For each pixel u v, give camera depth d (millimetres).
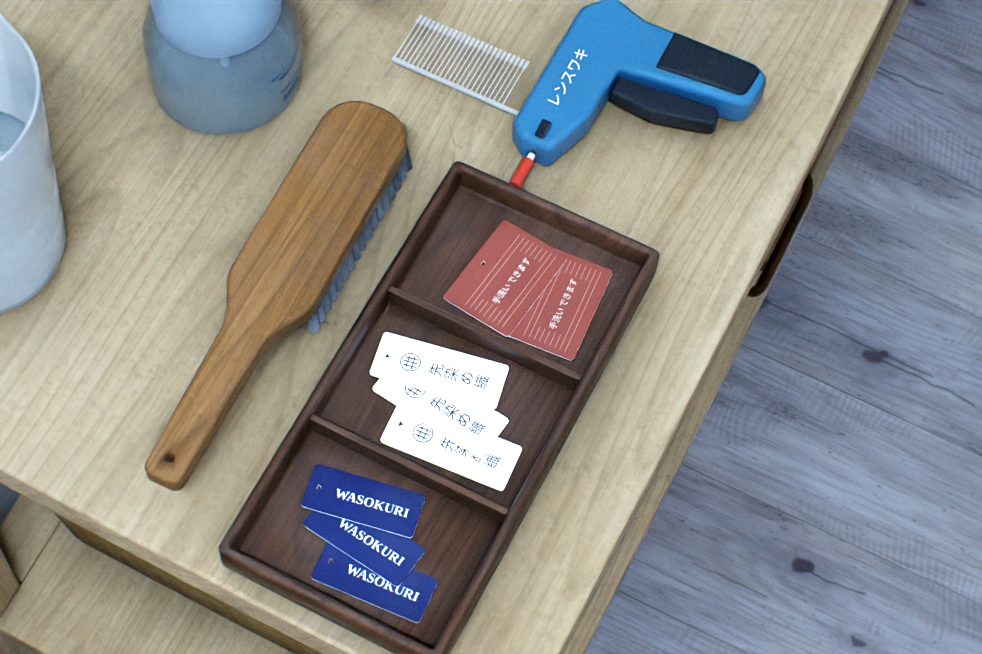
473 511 1029
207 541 1020
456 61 1169
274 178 1126
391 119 1098
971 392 1976
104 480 1034
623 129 1151
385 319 1080
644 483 1046
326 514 1024
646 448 1055
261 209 1116
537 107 1127
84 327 1077
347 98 1154
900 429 1954
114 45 1167
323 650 1015
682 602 1860
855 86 1856
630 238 1092
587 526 1032
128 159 1129
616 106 1158
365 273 1099
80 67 1158
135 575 1599
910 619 1859
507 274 1095
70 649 1566
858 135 2119
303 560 1012
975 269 2045
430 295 1088
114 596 1589
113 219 1110
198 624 1581
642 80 1145
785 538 1894
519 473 1040
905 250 2053
